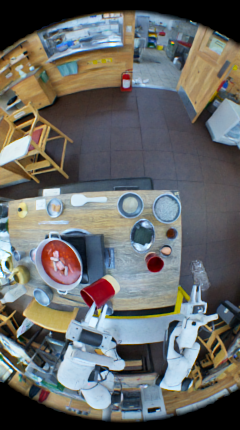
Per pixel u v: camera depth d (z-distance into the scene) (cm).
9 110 108.6
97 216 67.4
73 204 67.2
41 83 86.5
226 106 84.2
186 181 141.2
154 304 65.5
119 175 141.1
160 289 65.9
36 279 65.7
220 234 139.0
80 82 125.2
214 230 139.1
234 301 134.5
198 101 107.1
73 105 145.8
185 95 128.3
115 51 68.2
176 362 28.0
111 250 66.5
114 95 146.6
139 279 66.2
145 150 142.4
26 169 104.6
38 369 40.3
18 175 108.1
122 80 125.6
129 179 96.5
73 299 65.4
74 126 143.9
